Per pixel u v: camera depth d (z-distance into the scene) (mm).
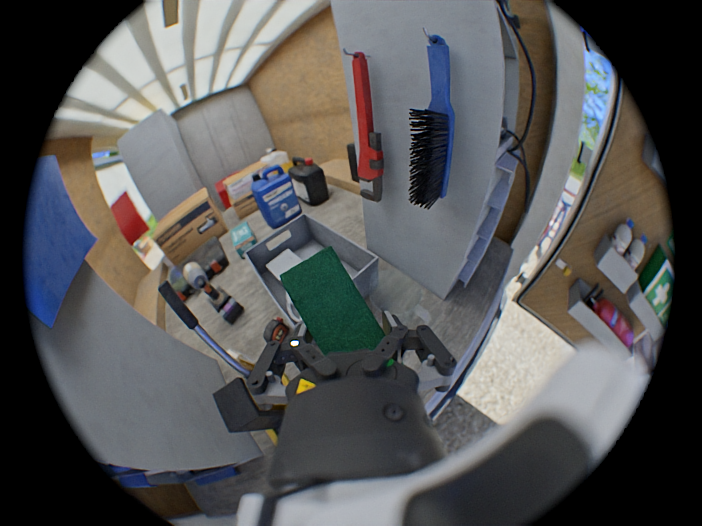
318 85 925
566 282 369
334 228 818
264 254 635
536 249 1449
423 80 200
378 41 183
